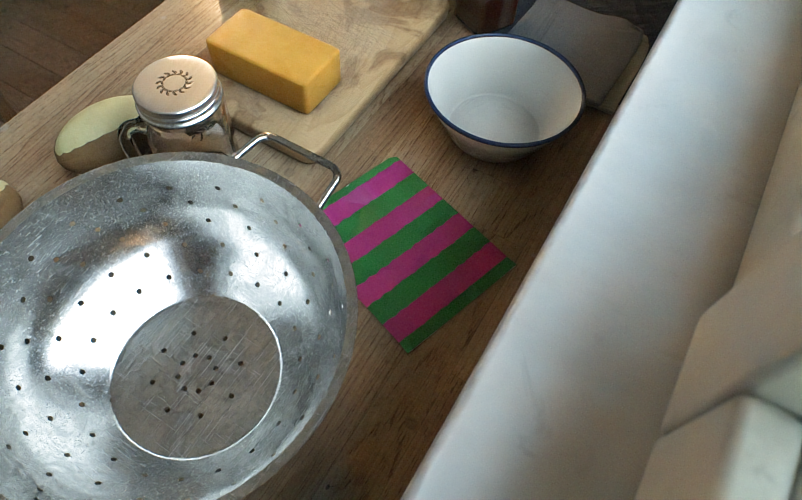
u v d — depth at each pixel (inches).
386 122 24.05
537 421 10.13
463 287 20.03
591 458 9.81
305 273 17.43
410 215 21.56
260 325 18.44
